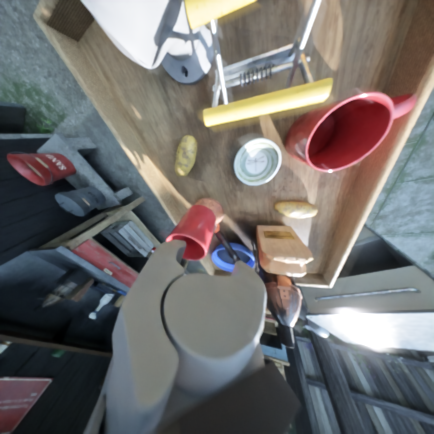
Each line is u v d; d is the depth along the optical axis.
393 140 0.167
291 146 0.195
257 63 0.169
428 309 0.333
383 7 0.133
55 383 1.012
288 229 0.316
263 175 0.261
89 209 1.144
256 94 0.196
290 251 0.238
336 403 0.767
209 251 0.515
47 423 0.952
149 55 0.126
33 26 0.752
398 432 1.663
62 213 1.187
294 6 0.144
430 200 0.873
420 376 1.915
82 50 0.206
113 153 1.188
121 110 0.252
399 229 1.052
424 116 0.646
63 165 1.017
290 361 2.303
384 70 0.157
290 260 0.226
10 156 0.860
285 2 0.143
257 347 0.054
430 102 0.615
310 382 2.153
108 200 1.293
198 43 0.162
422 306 0.352
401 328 0.415
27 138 1.060
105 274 0.990
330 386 0.819
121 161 1.225
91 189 1.173
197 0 0.088
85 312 1.228
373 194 0.210
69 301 1.141
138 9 0.098
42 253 0.905
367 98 0.122
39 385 0.936
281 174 0.263
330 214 0.296
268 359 2.289
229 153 0.259
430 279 0.367
